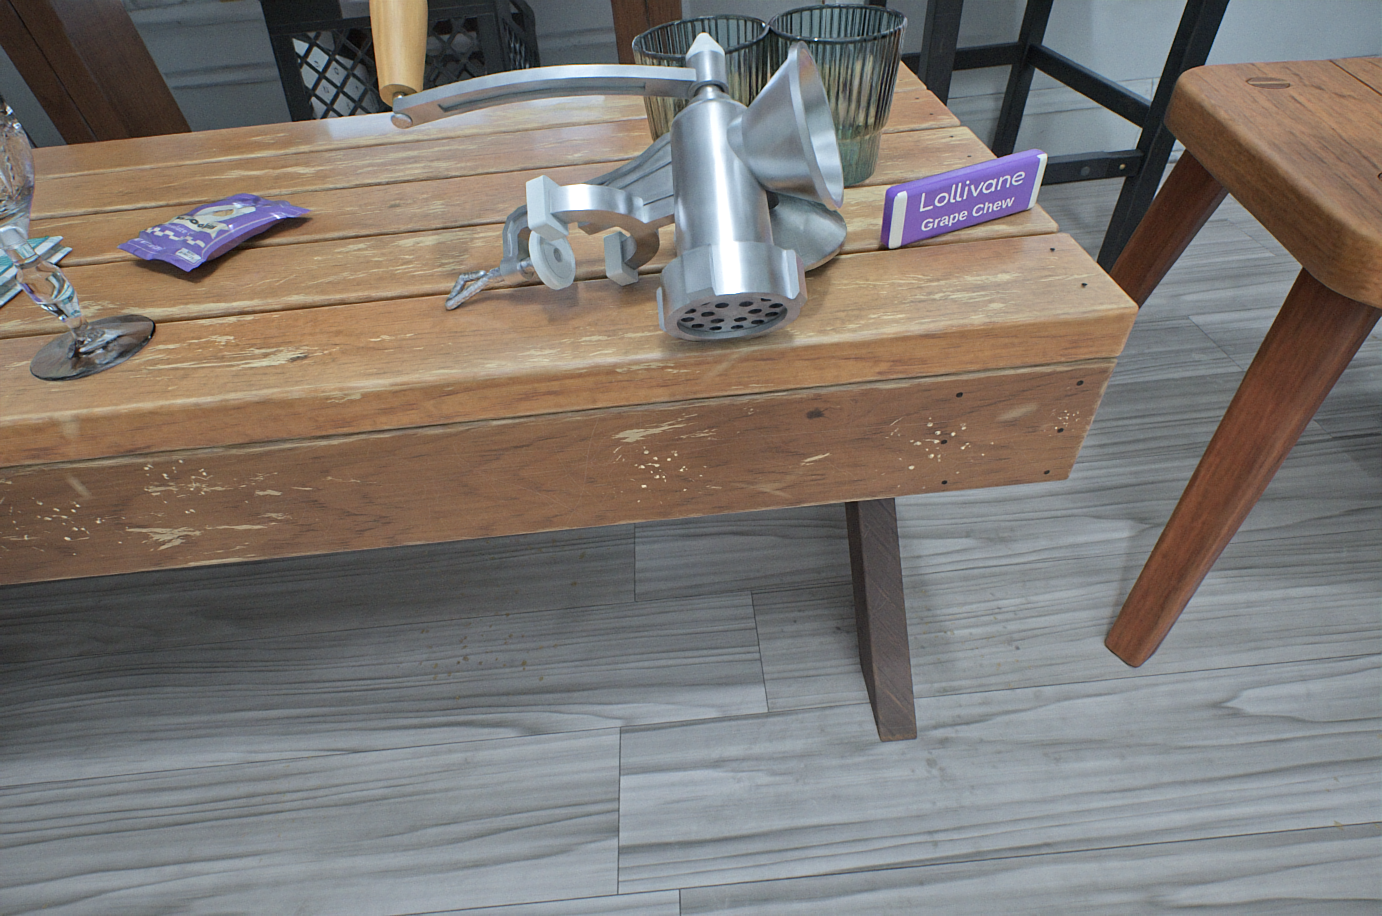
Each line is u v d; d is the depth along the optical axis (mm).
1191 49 939
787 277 302
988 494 896
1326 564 785
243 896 625
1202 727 668
